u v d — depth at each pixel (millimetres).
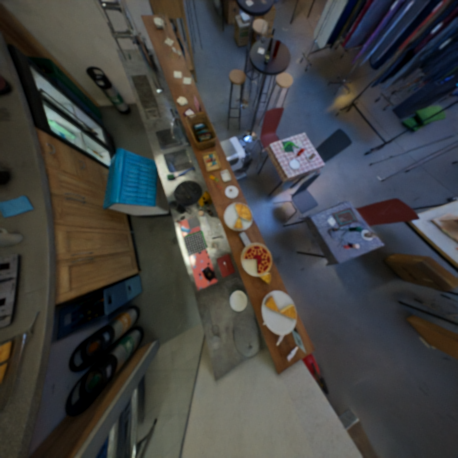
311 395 678
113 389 1244
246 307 1011
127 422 1364
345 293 1956
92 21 1932
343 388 1678
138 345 1590
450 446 1674
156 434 1480
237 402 756
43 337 911
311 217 1460
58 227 1144
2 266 948
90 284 1193
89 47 2062
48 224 1094
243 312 1000
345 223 1462
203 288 1025
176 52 1478
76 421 1170
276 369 787
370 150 2605
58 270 1050
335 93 3100
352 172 2584
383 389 1717
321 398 662
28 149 1245
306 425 618
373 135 2861
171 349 1632
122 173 1381
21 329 918
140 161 1554
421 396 1741
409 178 2601
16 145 1246
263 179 2413
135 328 1626
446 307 2019
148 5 1944
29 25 1901
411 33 2311
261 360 886
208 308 990
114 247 1544
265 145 2064
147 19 1549
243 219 914
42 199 1136
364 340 1820
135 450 1344
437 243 1468
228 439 671
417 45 2074
